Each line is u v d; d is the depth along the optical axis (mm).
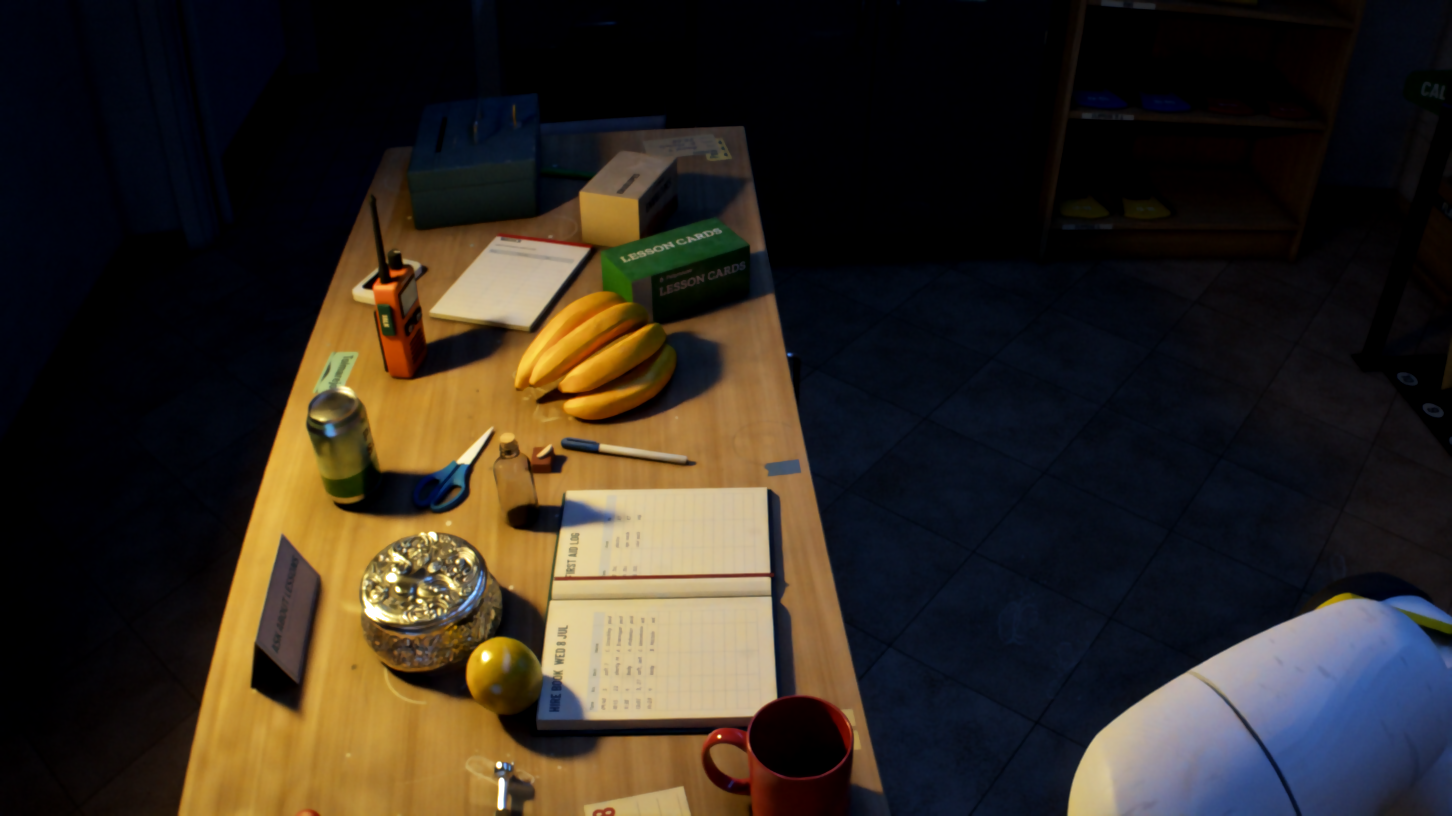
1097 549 2569
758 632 1035
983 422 2867
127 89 2667
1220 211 3656
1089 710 2215
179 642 1961
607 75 3156
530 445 1204
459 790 867
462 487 1128
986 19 2944
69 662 1856
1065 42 3120
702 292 1431
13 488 2172
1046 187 3370
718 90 2869
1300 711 480
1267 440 2968
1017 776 2073
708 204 1660
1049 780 2075
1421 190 2970
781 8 2774
